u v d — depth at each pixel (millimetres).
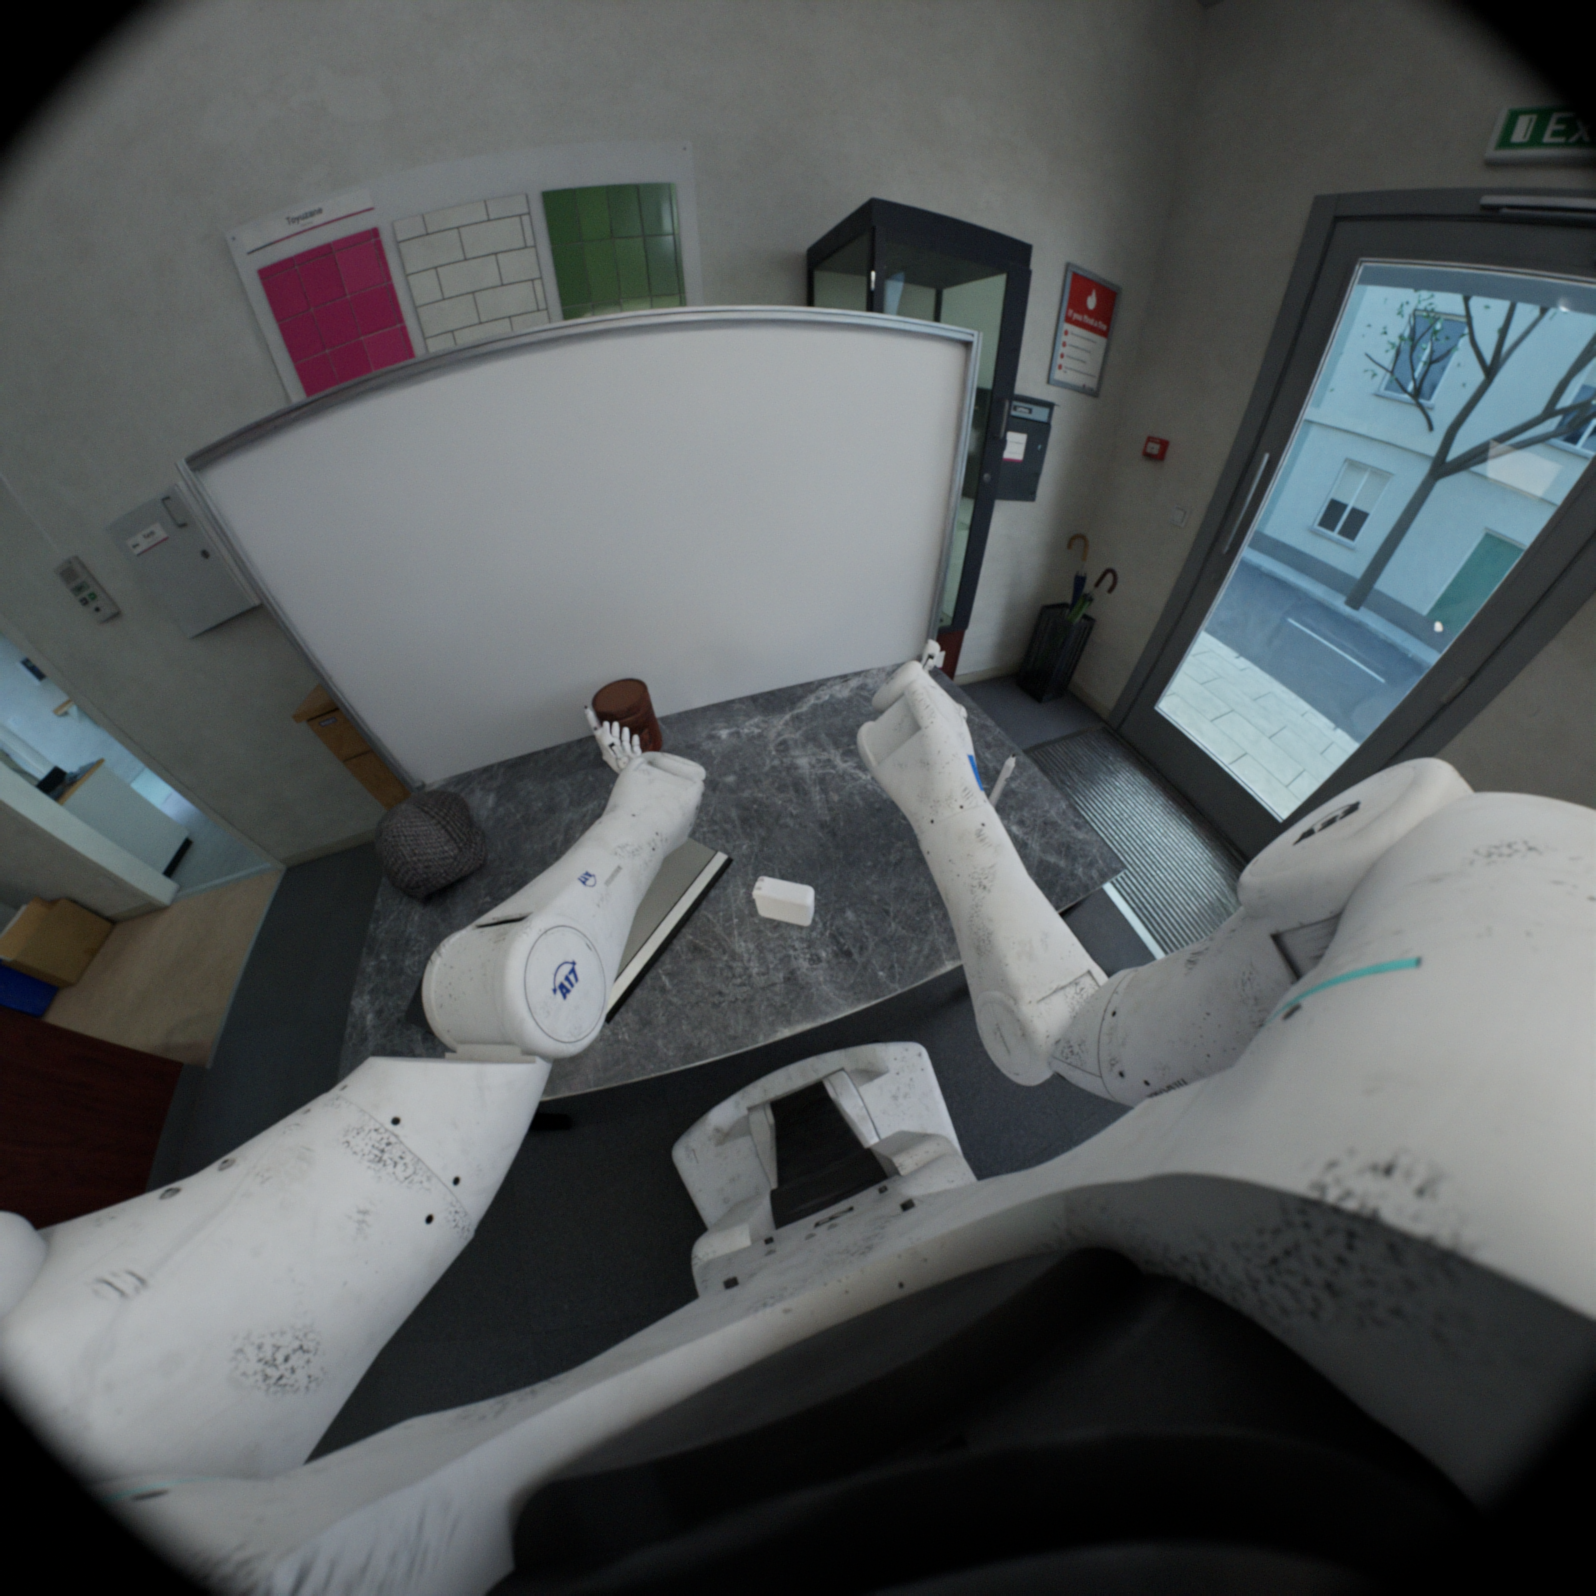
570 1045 197
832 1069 765
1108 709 1989
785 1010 511
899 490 745
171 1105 540
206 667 767
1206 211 616
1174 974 163
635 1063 456
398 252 439
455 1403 346
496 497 516
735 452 609
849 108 483
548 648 727
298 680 973
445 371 366
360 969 497
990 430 916
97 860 790
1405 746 738
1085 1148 74
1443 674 599
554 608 681
